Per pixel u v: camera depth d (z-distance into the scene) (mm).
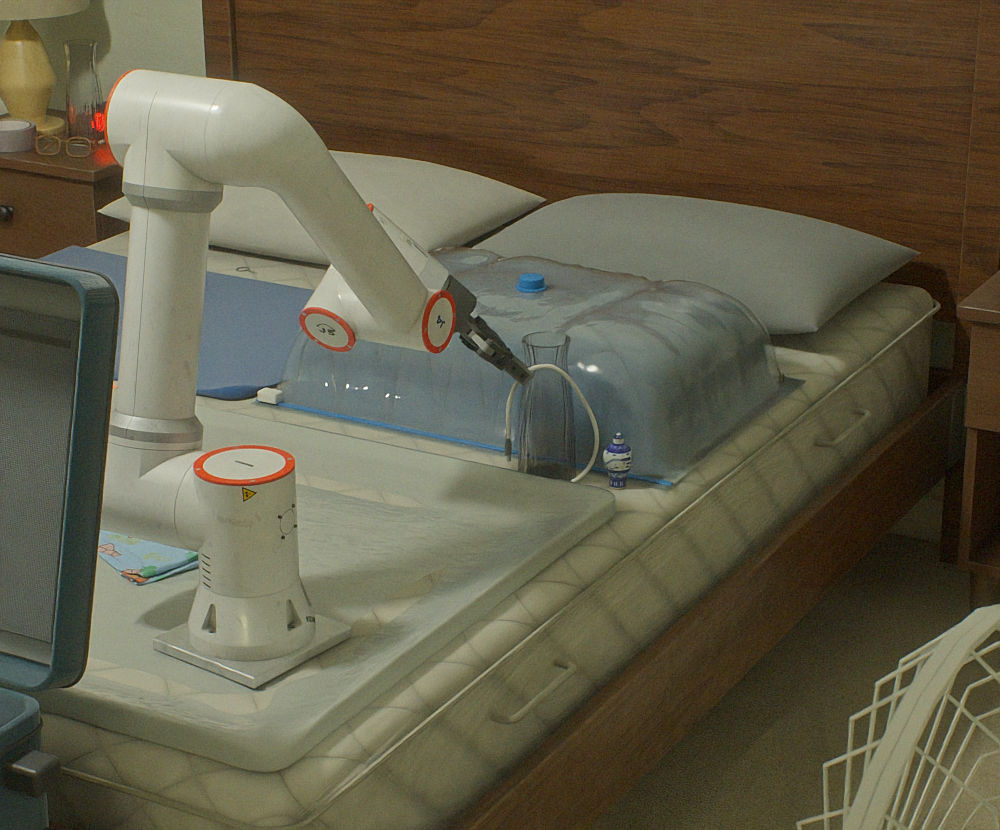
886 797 894
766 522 3384
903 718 923
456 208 4076
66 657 2264
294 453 3228
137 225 2581
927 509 4210
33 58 4666
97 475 2256
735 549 3289
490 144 4366
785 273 3651
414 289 2777
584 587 2870
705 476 3179
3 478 2318
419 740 2551
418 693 2562
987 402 3660
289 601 2604
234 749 2428
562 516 3010
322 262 4033
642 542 3004
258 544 2554
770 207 4109
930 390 4043
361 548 2917
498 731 2714
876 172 3985
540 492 3088
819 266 3697
